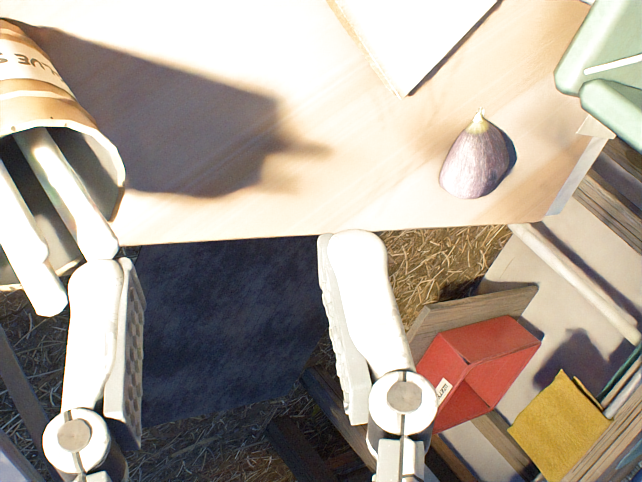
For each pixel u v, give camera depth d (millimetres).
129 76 319
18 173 290
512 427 1701
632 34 463
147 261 1549
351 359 140
